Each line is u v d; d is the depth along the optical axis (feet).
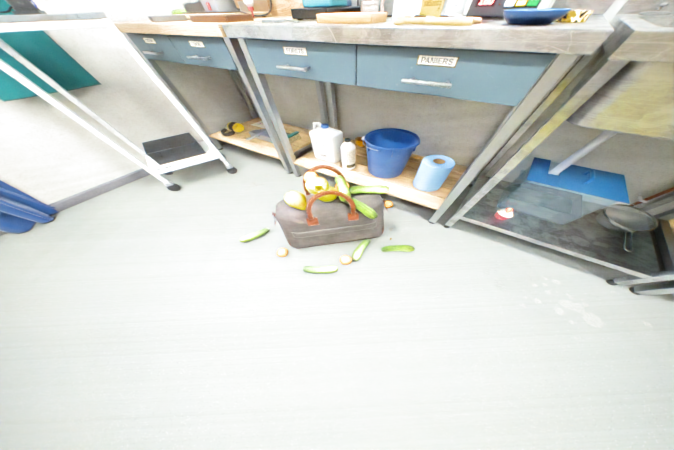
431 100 3.388
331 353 2.328
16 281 3.041
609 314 2.546
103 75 3.566
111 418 1.997
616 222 2.965
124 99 3.920
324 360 2.284
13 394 2.140
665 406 1.969
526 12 1.302
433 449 1.814
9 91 2.860
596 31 1.132
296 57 2.225
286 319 2.590
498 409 1.981
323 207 2.555
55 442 1.894
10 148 3.263
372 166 3.590
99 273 3.103
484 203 3.301
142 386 2.162
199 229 3.673
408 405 2.014
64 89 3.097
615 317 2.521
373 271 3.024
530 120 2.852
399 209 3.912
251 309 2.685
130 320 2.623
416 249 3.275
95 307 2.748
